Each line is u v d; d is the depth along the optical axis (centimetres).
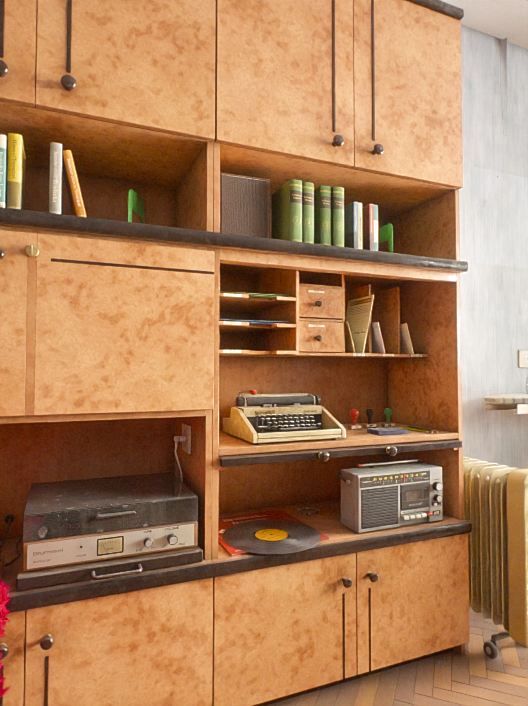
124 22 121.9
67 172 120.9
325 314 159.0
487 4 212.1
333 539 143.3
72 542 114.7
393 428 162.5
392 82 154.4
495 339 226.5
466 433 217.6
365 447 147.2
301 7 142.2
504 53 233.2
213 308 128.6
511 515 156.8
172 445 163.1
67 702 111.7
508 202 232.8
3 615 104.2
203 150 135.0
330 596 139.5
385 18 154.1
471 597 171.6
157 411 123.9
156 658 119.8
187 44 128.1
